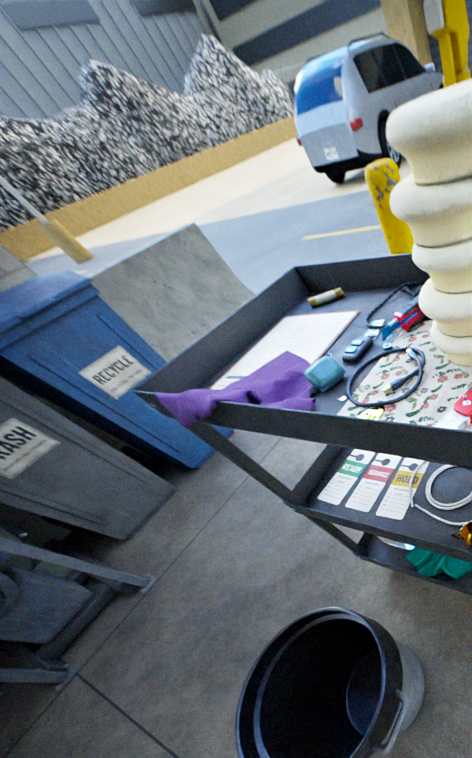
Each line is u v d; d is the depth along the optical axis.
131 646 1.407
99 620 1.527
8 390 1.316
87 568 1.375
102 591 1.533
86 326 1.471
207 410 0.462
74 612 1.478
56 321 1.388
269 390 0.518
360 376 0.525
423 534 0.777
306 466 1.847
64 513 1.546
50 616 1.410
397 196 0.331
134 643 1.412
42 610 1.384
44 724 1.285
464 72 0.363
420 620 1.204
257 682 0.801
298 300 0.778
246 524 1.683
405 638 1.178
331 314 0.685
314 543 1.517
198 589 1.507
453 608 1.203
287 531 1.595
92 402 1.546
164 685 1.272
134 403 1.689
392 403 0.456
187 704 1.209
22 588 1.320
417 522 0.801
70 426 1.498
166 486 1.911
